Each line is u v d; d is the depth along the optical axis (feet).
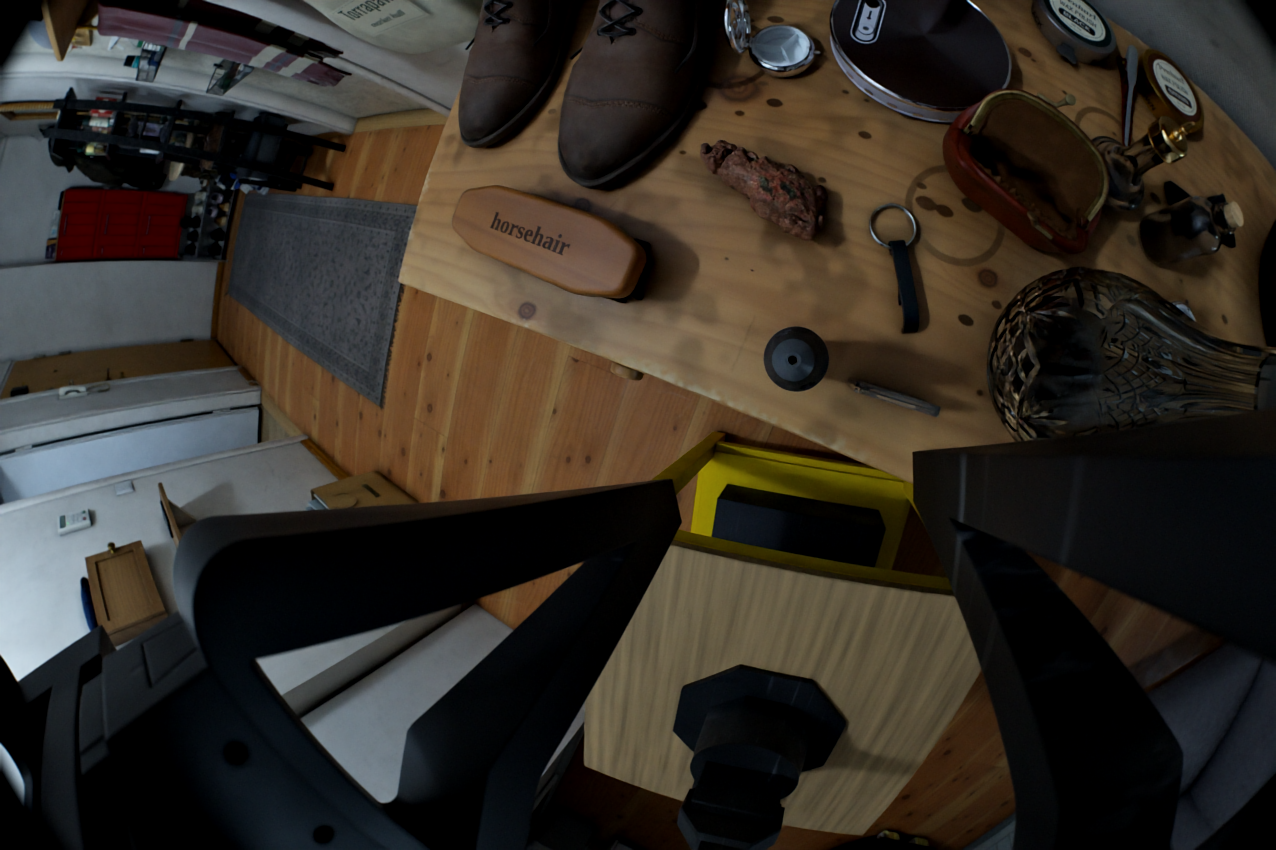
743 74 0.818
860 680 1.251
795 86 0.782
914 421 0.815
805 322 0.874
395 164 4.459
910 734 1.192
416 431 4.800
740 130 0.850
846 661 1.263
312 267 5.419
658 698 1.570
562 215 0.886
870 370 0.837
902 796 3.179
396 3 1.139
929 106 0.626
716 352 0.955
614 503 0.217
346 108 4.159
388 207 4.550
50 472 2.276
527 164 1.061
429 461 4.782
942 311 0.760
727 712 1.348
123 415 3.811
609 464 3.871
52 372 2.948
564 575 4.264
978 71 0.556
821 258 0.839
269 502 4.295
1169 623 1.843
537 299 1.105
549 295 1.090
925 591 1.150
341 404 5.427
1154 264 0.501
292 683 2.451
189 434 5.265
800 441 3.233
